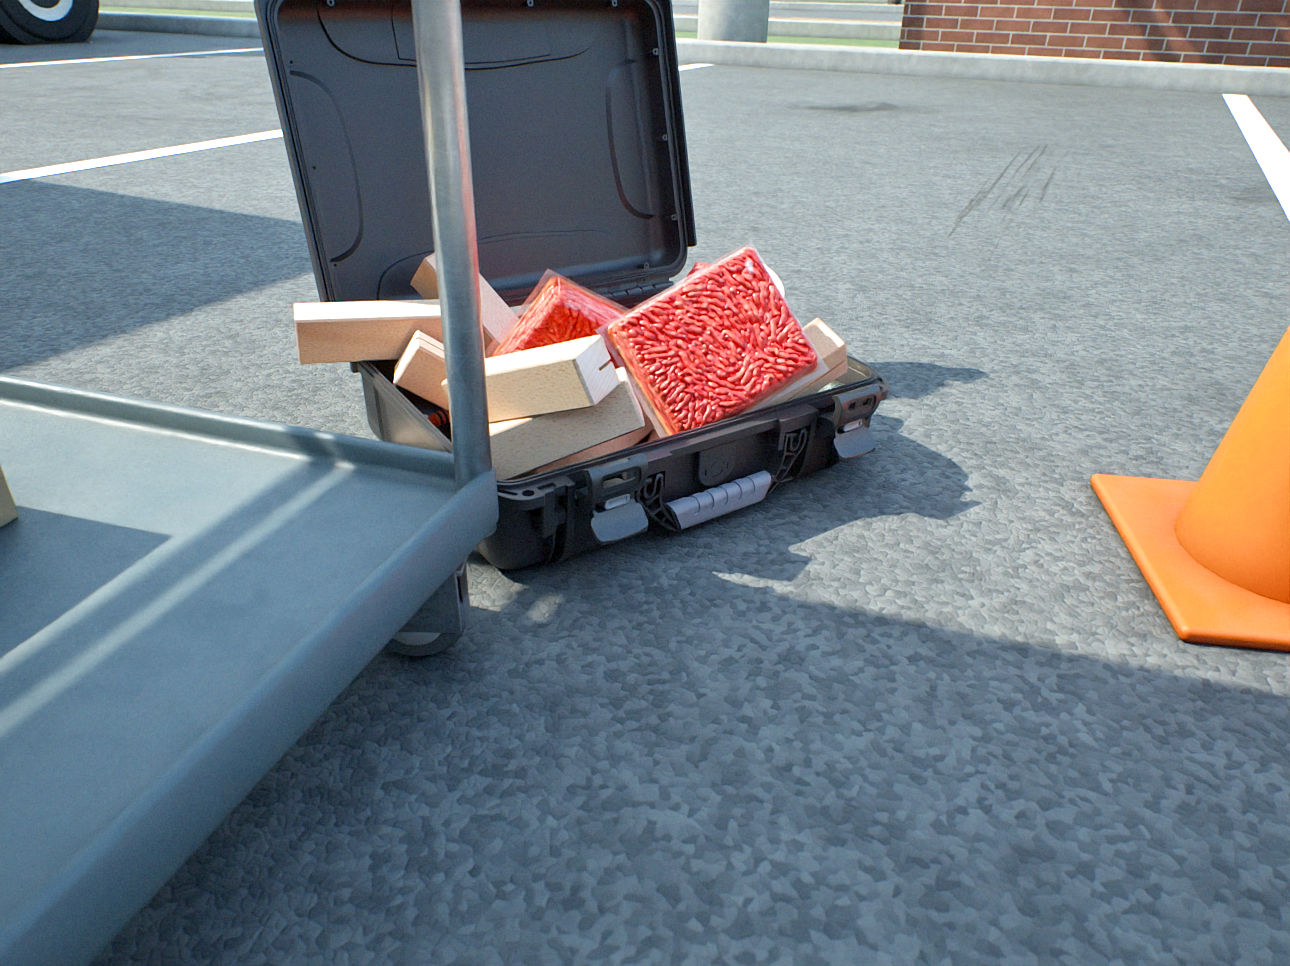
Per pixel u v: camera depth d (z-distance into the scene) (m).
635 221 1.145
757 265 0.835
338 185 0.939
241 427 0.681
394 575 0.517
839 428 0.864
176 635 0.492
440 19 0.484
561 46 1.047
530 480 0.717
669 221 1.144
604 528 0.723
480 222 1.034
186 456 0.673
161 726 0.432
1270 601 0.734
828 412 0.880
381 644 0.516
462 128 0.514
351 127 0.940
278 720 0.438
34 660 0.472
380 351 0.888
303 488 0.634
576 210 1.098
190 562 0.552
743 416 0.832
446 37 0.489
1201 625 0.704
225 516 0.600
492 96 1.016
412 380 0.860
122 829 0.358
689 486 0.833
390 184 0.972
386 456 0.649
